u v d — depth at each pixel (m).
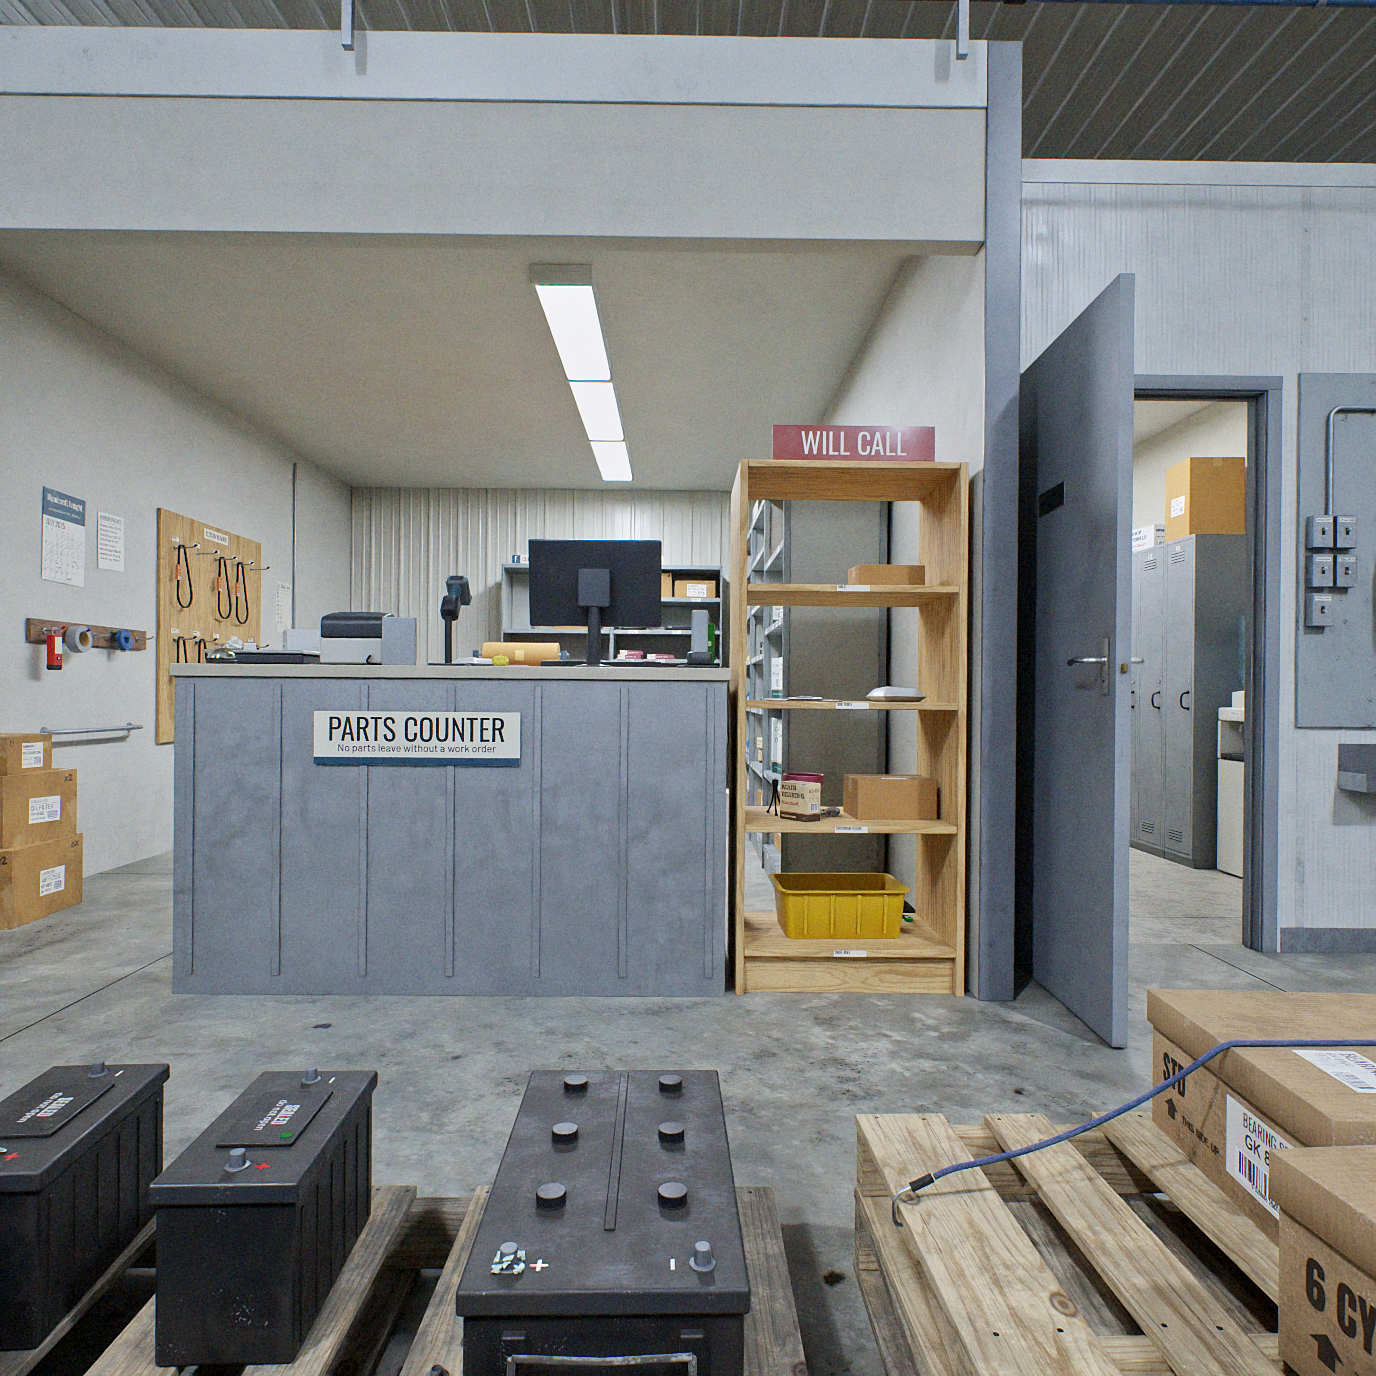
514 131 2.818
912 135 2.830
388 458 7.176
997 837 2.825
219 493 5.855
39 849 3.726
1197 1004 1.395
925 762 3.246
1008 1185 1.451
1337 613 3.381
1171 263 3.391
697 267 3.907
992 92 2.820
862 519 4.039
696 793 2.840
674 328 4.564
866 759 4.042
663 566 7.757
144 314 4.448
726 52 2.813
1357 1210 0.839
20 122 2.804
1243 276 3.393
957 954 2.867
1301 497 3.379
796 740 4.039
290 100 2.812
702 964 2.842
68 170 2.806
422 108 2.816
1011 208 2.821
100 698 4.667
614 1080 1.378
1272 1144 1.139
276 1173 1.113
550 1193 1.040
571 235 2.822
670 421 6.132
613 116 2.821
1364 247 3.397
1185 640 5.099
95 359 4.604
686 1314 0.899
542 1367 0.899
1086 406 2.647
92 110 2.806
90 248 3.784
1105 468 2.515
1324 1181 0.887
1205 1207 1.216
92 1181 1.236
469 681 2.833
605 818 2.838
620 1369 0.901
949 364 3.202
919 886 3.312
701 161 2.824
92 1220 1.236
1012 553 2.824
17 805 3.658
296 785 2.829
